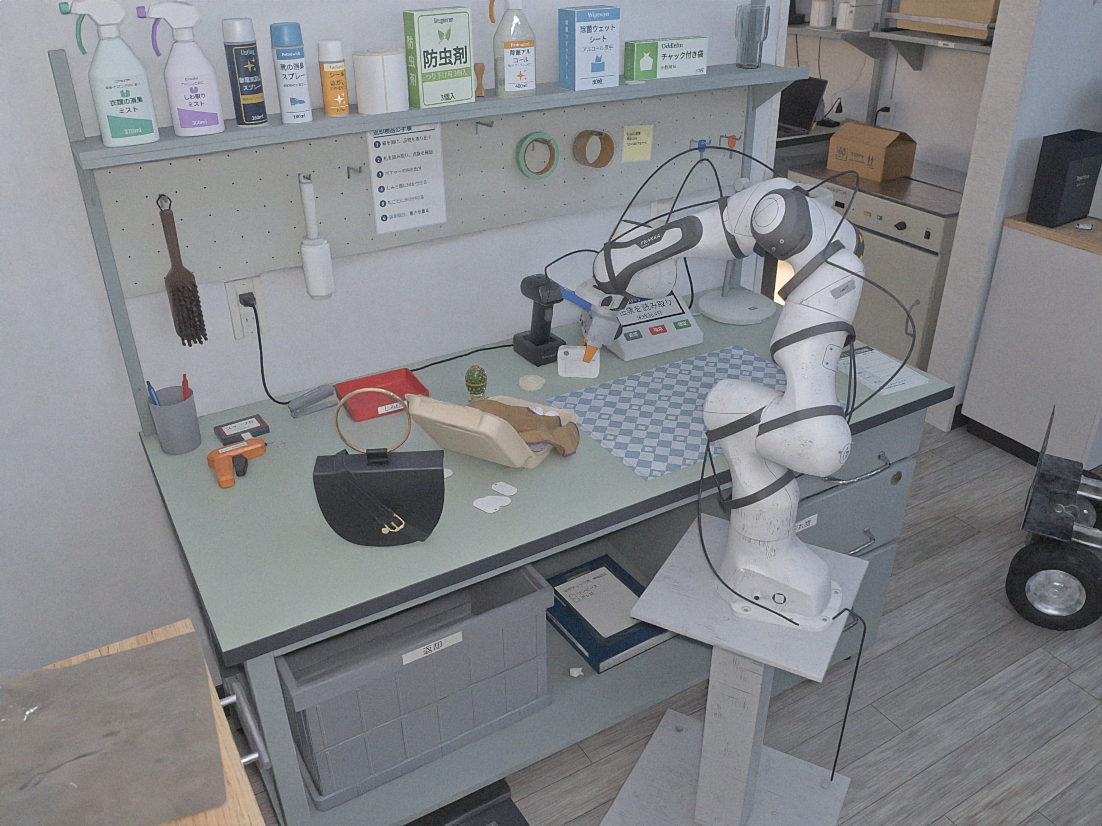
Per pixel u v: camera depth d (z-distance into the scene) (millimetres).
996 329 3144
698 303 2307
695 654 2128
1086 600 2349
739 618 1562
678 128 2141
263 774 1836
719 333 2186
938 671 2323
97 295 1664
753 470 1495
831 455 1379
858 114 4148
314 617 1319
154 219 1629
